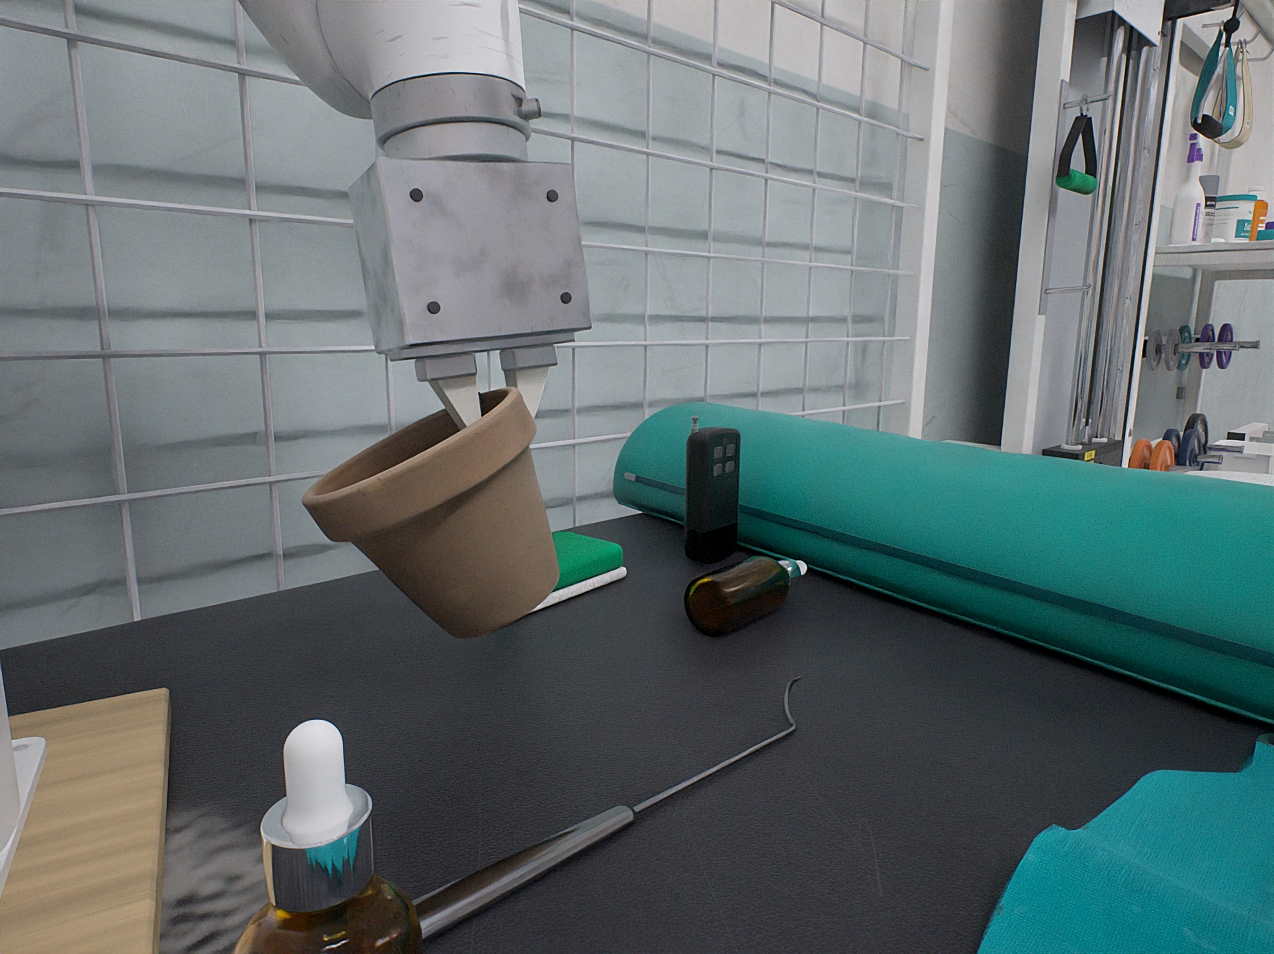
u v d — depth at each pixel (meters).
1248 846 0.280
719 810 0.309
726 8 0.968
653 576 0.584
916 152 1.199
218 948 0.238
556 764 0.340
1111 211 1.446
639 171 0.910
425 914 0.246
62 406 0.571
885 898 0.263
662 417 0.791
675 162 0.946
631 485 0.763
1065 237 1.506
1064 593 0.441
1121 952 0.228
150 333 0.602
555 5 0.804
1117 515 0.445
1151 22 1.397
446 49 0.361
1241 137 2.174
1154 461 2.044
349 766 0.336
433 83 0.362
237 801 0.311
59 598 0.586
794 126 1.087
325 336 0.693
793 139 1.090
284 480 0.618
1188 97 2.259
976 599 0.481
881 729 0.372
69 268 0.563
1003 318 1.627
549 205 0.401
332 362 0.700
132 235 0.586
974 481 0.520
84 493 0.588
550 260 0.403
